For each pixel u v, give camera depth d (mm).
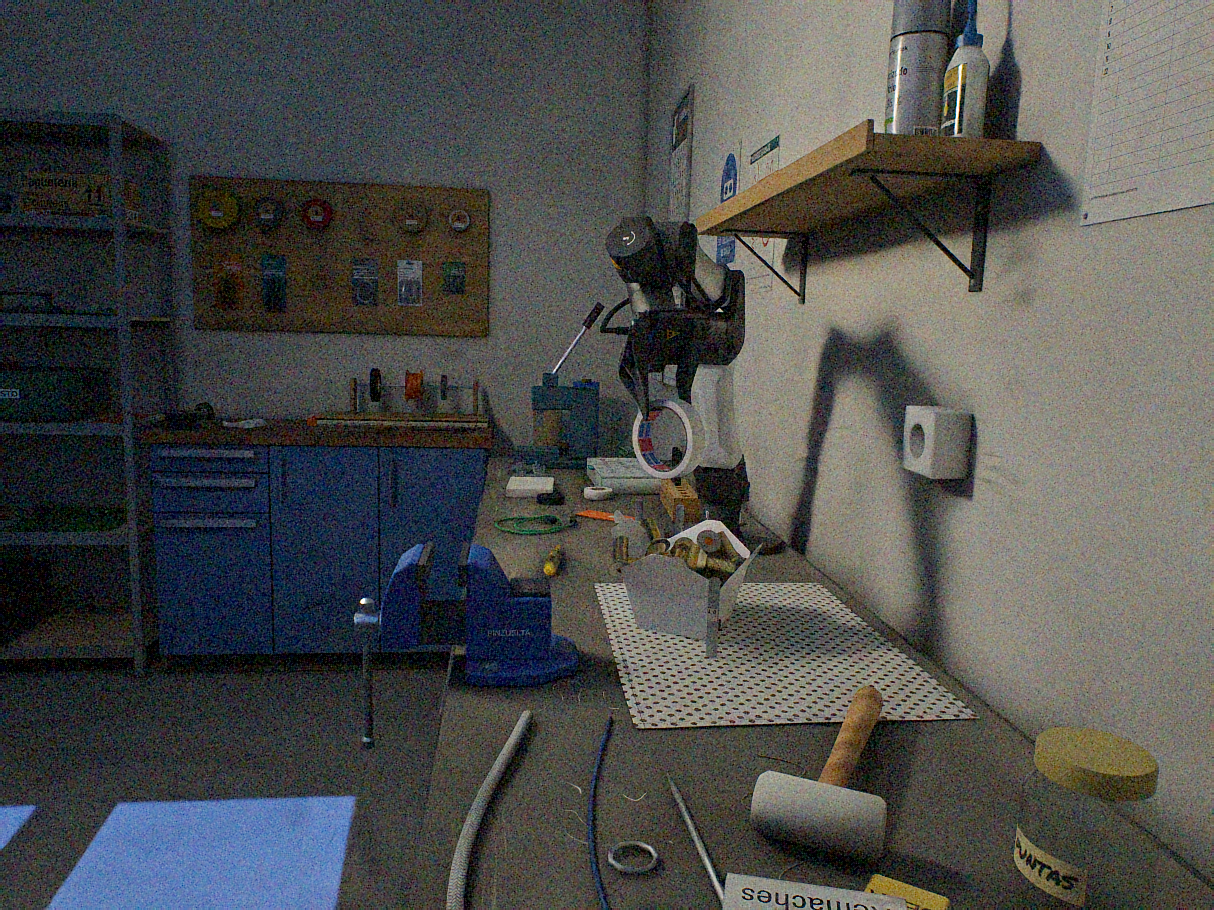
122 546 3457
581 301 3519
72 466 3393
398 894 1979
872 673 969
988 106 959
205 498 3021
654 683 922
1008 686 905
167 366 3328
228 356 3399
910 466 1031
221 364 3400
